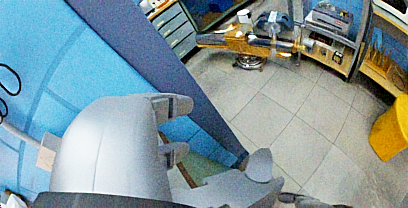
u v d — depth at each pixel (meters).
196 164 0.378
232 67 1.530
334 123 0.745
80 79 0.175
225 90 1.408
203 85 1.589
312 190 0.623
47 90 0.143
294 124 0.924
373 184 0.329
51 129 0.171
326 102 0.850
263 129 1.032
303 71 1.085
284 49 1.001
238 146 0.754
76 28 0.133
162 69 0.267
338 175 0.563
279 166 0.833
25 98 0.115
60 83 0.155
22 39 0.076
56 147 0.166
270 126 1.016
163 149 0.135
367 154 0.471
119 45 0.195
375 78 0.484
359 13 0.498
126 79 0.226
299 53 0.998
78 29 0.137
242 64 1.395
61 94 0.163
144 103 0.064
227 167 0.778
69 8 0.110
